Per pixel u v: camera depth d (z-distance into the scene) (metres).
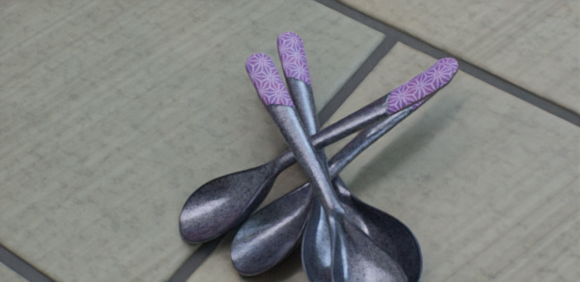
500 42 0.578
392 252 0.505
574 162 0.531
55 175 0.553
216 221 0.525
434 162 0.538
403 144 0.546
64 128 0.570
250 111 0.566
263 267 0.502
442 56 0.579
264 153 0.550
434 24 0.589
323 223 0.509
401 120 0.528
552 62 0.568
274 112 0.515
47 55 0.600
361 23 0.596
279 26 0.598
